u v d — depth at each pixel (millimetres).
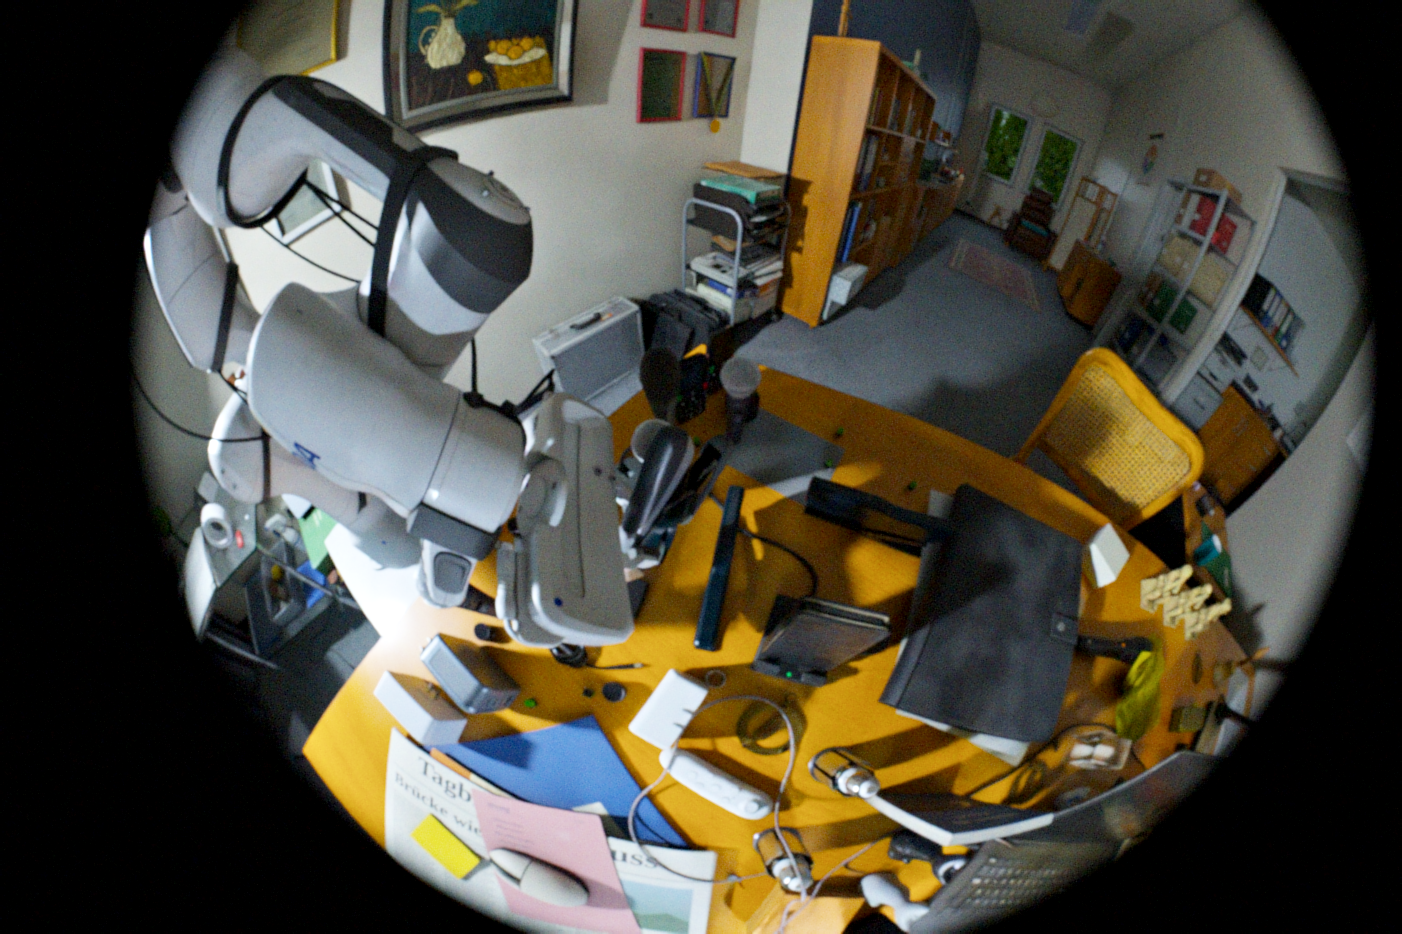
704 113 1357
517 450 168
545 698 213
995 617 271
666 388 402
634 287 1615
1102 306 2637
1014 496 478
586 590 171
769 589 363
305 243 378
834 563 394
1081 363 710
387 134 96
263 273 270
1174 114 1140
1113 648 205
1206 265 852
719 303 1735
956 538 355
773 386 631
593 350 1367
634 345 1564
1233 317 929
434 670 147
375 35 248
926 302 2587
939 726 199
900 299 2553
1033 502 466
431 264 128
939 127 3017
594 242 1302
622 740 198
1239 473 786
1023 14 2240
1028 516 377
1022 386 1910
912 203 2612
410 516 113
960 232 4721
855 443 550
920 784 155
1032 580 301
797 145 1524
